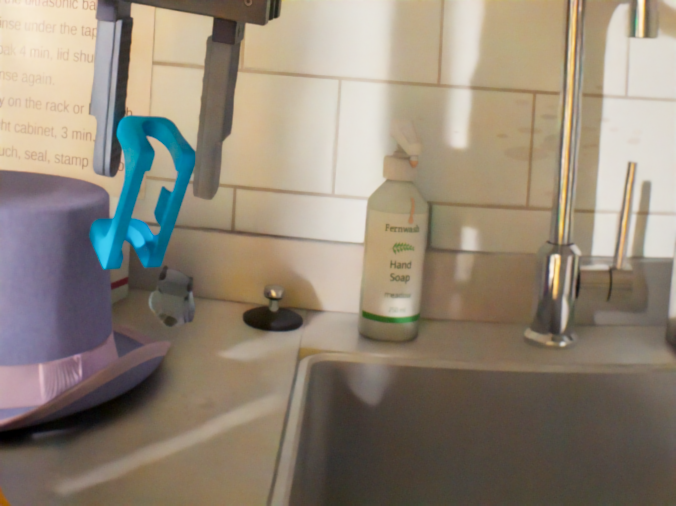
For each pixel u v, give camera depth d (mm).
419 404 731
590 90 861
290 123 903
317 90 901
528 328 801
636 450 699
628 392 704
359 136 893
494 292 857
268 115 907
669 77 850
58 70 937
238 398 628
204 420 582
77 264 600
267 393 643
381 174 888
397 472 730
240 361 712
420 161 883
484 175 873
